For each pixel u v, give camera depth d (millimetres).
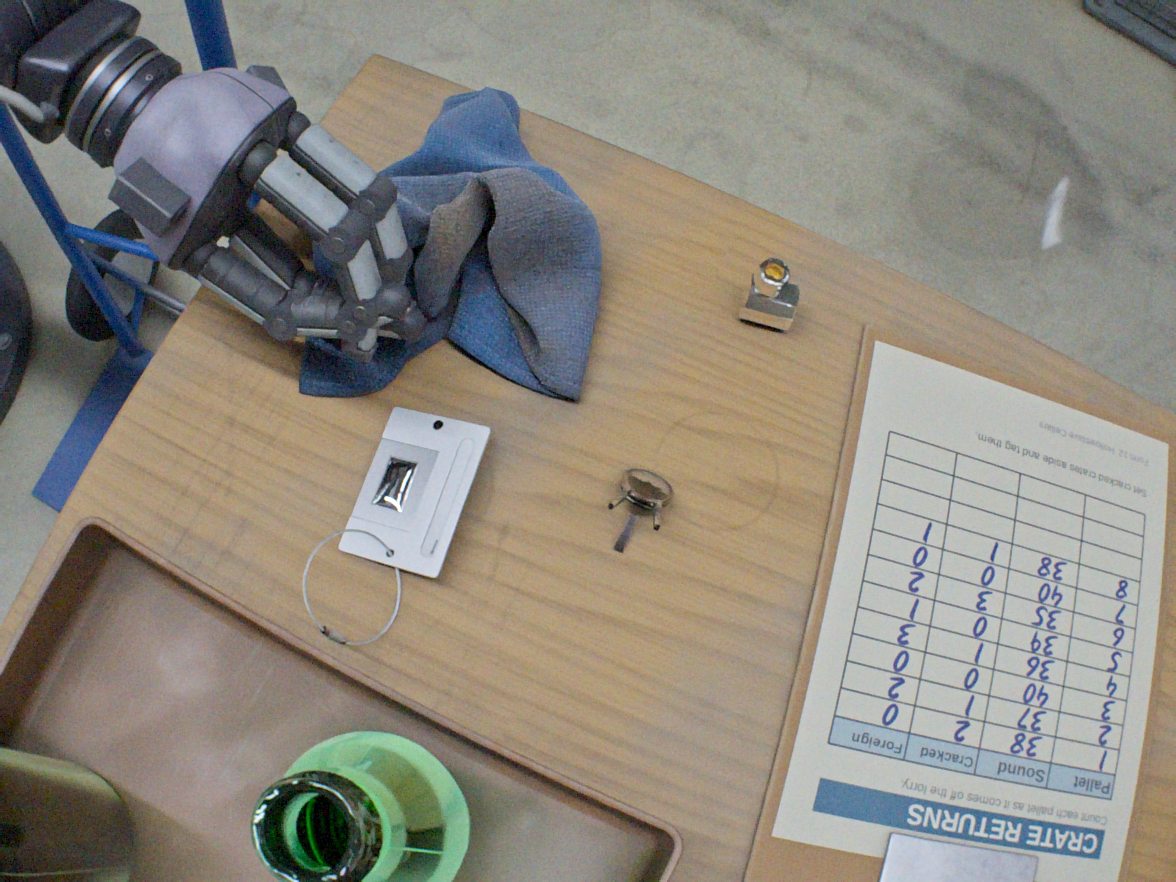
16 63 361
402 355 518
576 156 589
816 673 484
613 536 502
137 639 443
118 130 384
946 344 573
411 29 1633
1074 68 1845
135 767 419
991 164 1691
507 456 511
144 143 383
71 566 420
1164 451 563
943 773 471
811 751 468
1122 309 1611
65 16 380
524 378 525
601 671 475
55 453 1260
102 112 378
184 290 1389
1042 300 1588
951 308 584
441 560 469
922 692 486
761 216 590
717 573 502
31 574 450
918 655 494
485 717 459
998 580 516
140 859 402
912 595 506
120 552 456
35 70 360
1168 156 1793
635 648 482
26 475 1248
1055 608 514
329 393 509
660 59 1673
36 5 360
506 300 529
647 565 499
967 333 579
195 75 394
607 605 488
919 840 453
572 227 514
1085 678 500
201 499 480
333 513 487
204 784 422
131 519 470
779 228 588
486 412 519
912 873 446
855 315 572
